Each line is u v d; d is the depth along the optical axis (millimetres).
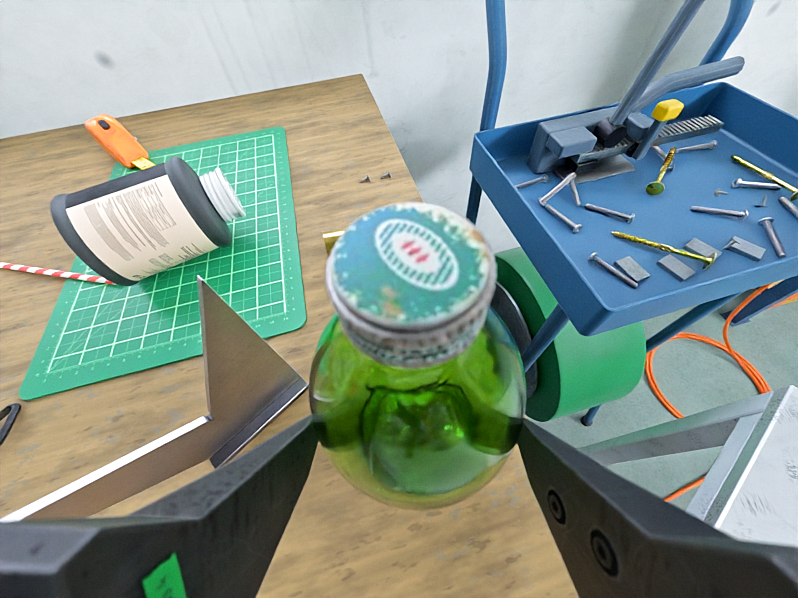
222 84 536
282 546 191
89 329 284
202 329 153
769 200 385
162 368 261
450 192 872
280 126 471
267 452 88
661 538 55
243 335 172
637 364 586
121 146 405
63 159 452
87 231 244
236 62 517
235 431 220
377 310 52
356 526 194
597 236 368
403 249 60
